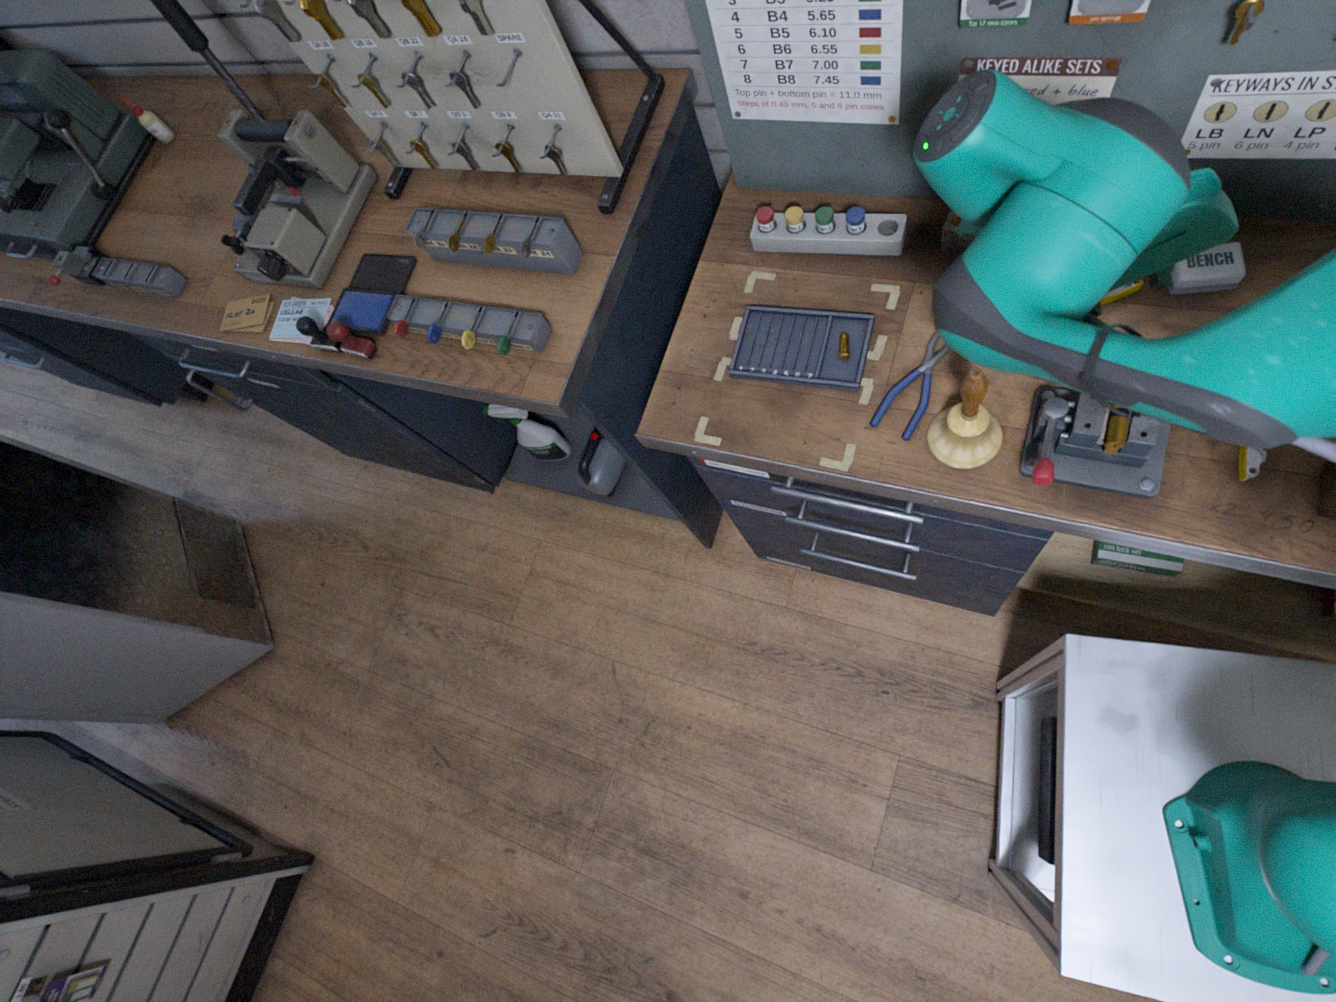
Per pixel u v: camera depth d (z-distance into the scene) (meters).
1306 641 1.177
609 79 1.157
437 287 1.121
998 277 0.485
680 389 0.978
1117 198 0.450
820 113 0.878
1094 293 0.482
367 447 1.872
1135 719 0.847
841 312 0.928
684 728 1.684
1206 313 0.805
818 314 0.938
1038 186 0.478
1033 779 1.316
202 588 2.078
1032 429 0.810
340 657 2.031
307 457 2.314
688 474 1.537
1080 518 0.777
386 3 0.876
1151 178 0.444
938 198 0.950
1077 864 0.819
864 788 1.530
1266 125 0.717
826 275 0.967
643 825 1.640
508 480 2.052
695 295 1.020
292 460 2.330
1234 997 0.744
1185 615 1.239
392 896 1.762
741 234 1.030
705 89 1.145
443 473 1.877
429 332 1.028
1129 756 0.837
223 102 1.478
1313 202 0.782
